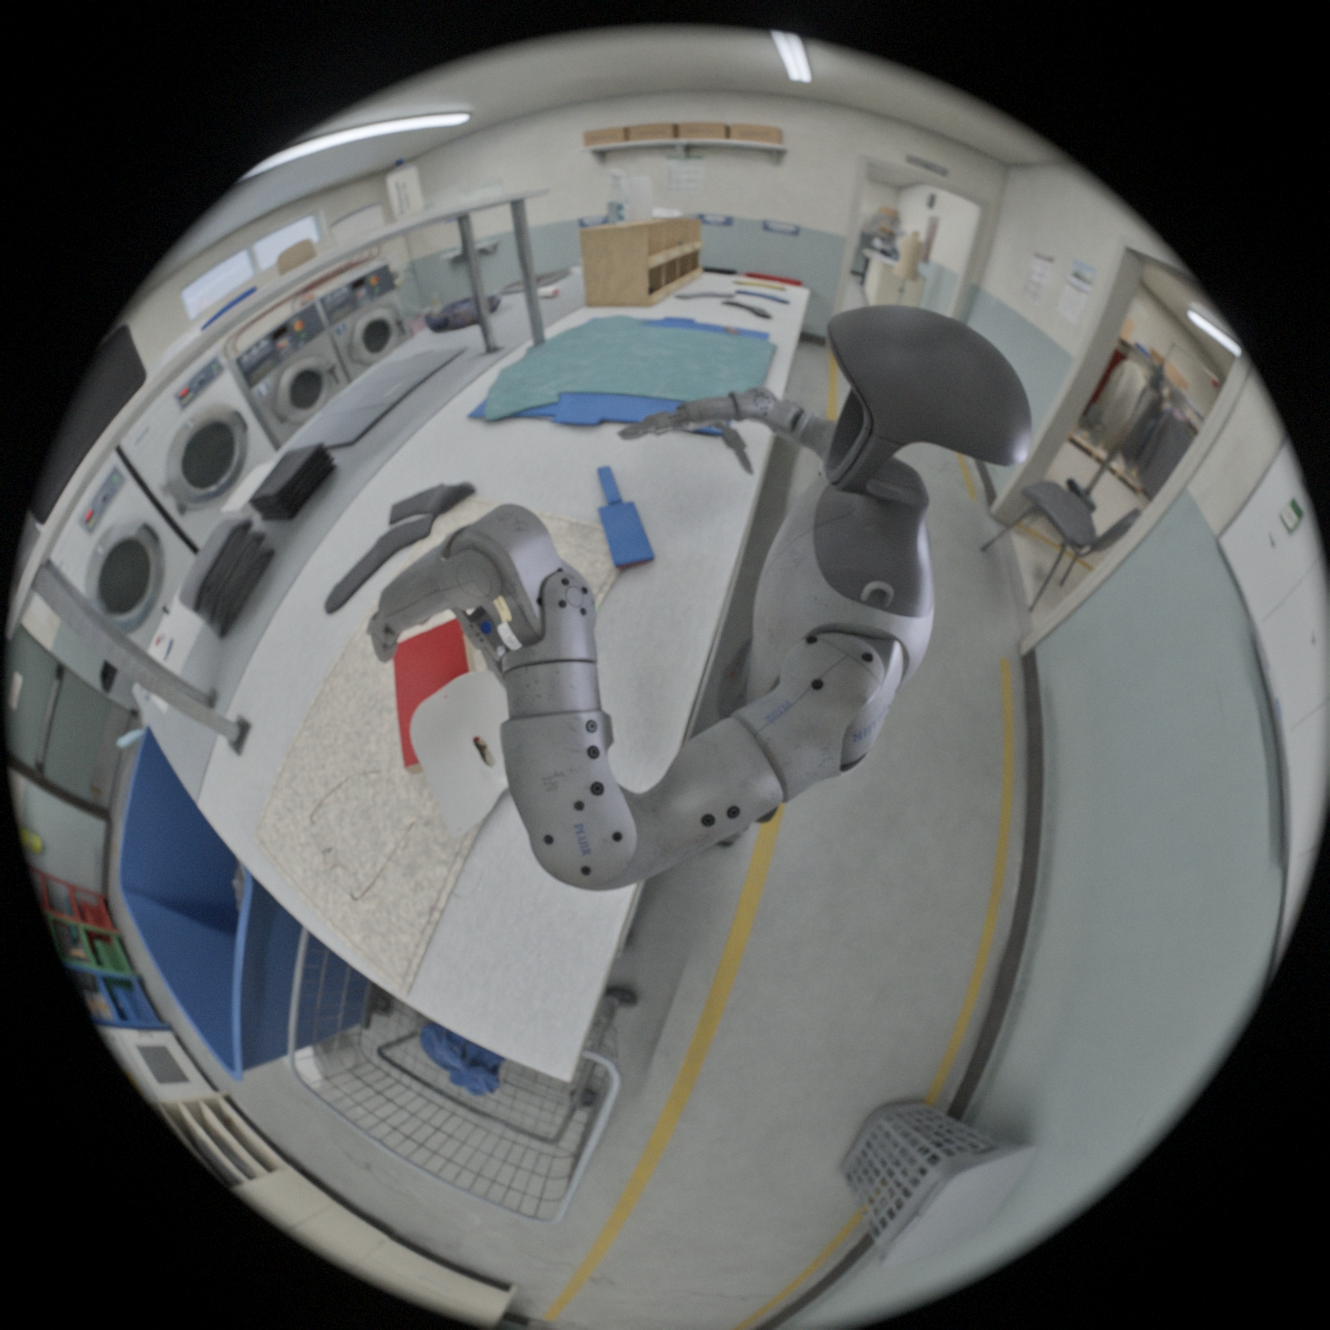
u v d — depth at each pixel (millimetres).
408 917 389
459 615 292
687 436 717
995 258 1234
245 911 434
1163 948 365
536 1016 355
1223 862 267
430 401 854
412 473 708
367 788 450
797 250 2057
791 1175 731
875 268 3278
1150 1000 310
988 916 1124
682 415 534
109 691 874
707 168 1446
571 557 587
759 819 666
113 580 834
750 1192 701
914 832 1277
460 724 434
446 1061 618
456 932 390
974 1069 821
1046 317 988
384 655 339
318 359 1580
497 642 307
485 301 810
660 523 618
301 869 397
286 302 1373
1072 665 1174
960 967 1057
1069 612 1211
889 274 2959
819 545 312
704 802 243
